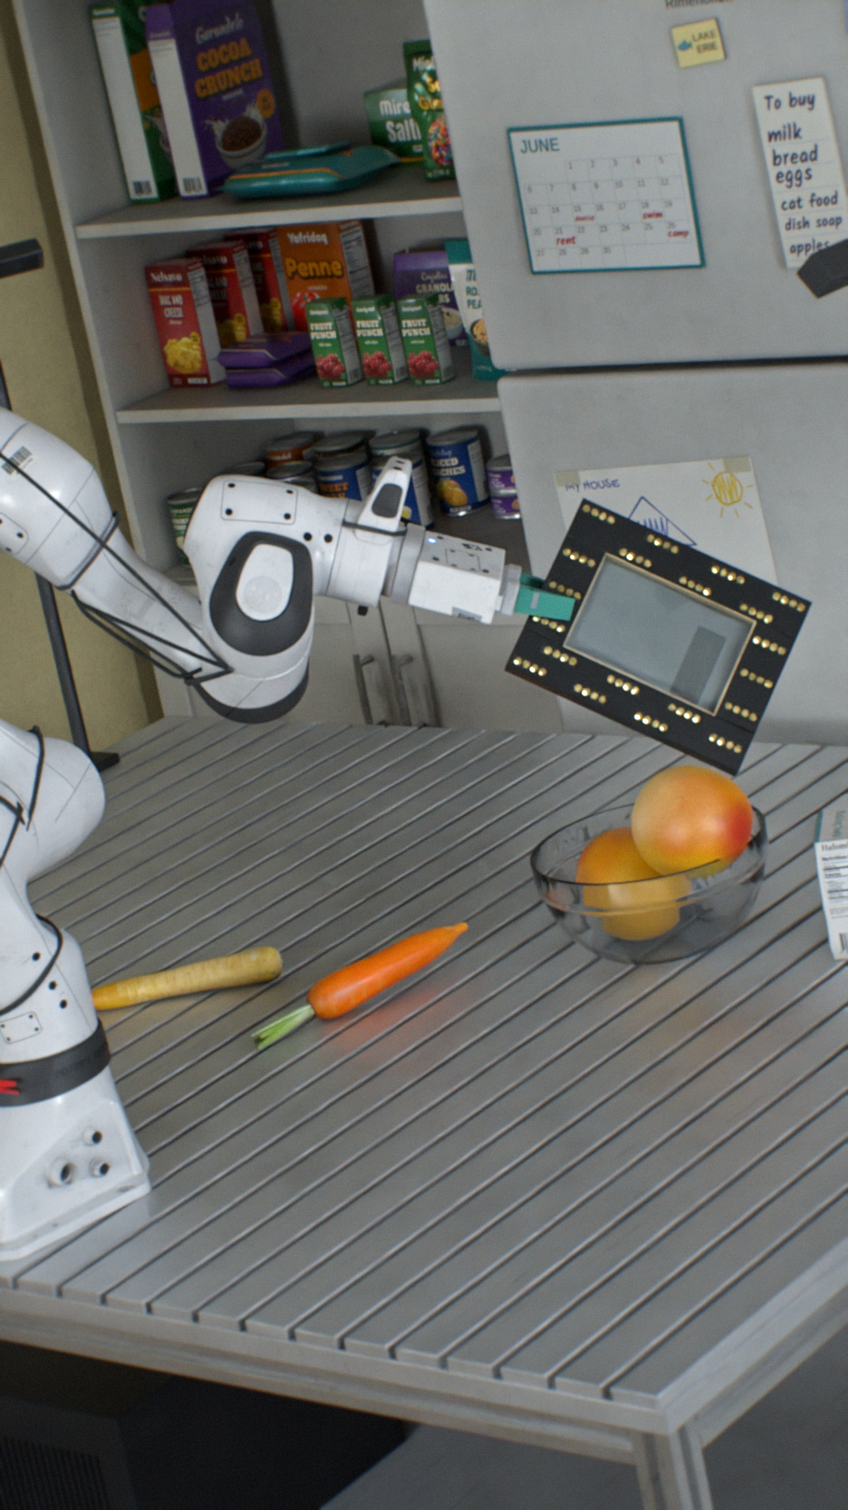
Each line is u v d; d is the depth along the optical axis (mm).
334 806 4305
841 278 2989
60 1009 3318
